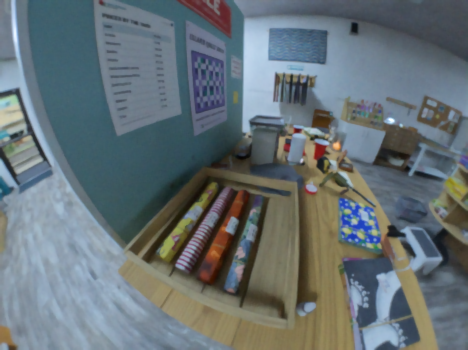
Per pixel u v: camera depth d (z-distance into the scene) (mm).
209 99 531
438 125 1424
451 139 1357
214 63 494
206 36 395
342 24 1546
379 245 247
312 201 445
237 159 716
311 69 2220
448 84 1006
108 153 220
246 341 141
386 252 214
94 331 339
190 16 298
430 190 1387
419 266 490
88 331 323
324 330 139
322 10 1455
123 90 215
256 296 206
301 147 632
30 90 73
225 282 215
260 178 430
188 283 223
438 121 1418
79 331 296
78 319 352
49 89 98
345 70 1971
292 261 212
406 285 153
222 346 438
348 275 196
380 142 1972
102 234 969
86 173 182
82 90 145
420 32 840
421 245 563
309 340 130
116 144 233
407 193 1413
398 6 673
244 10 1816
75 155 159
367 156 2200
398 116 1876
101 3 102
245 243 282
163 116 338
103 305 493
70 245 774
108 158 221
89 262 712
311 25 1772
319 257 272
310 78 2279
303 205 431
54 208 1085
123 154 253
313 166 660
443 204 599
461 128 1097
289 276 198
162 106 325
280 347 128
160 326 490
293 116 2831
